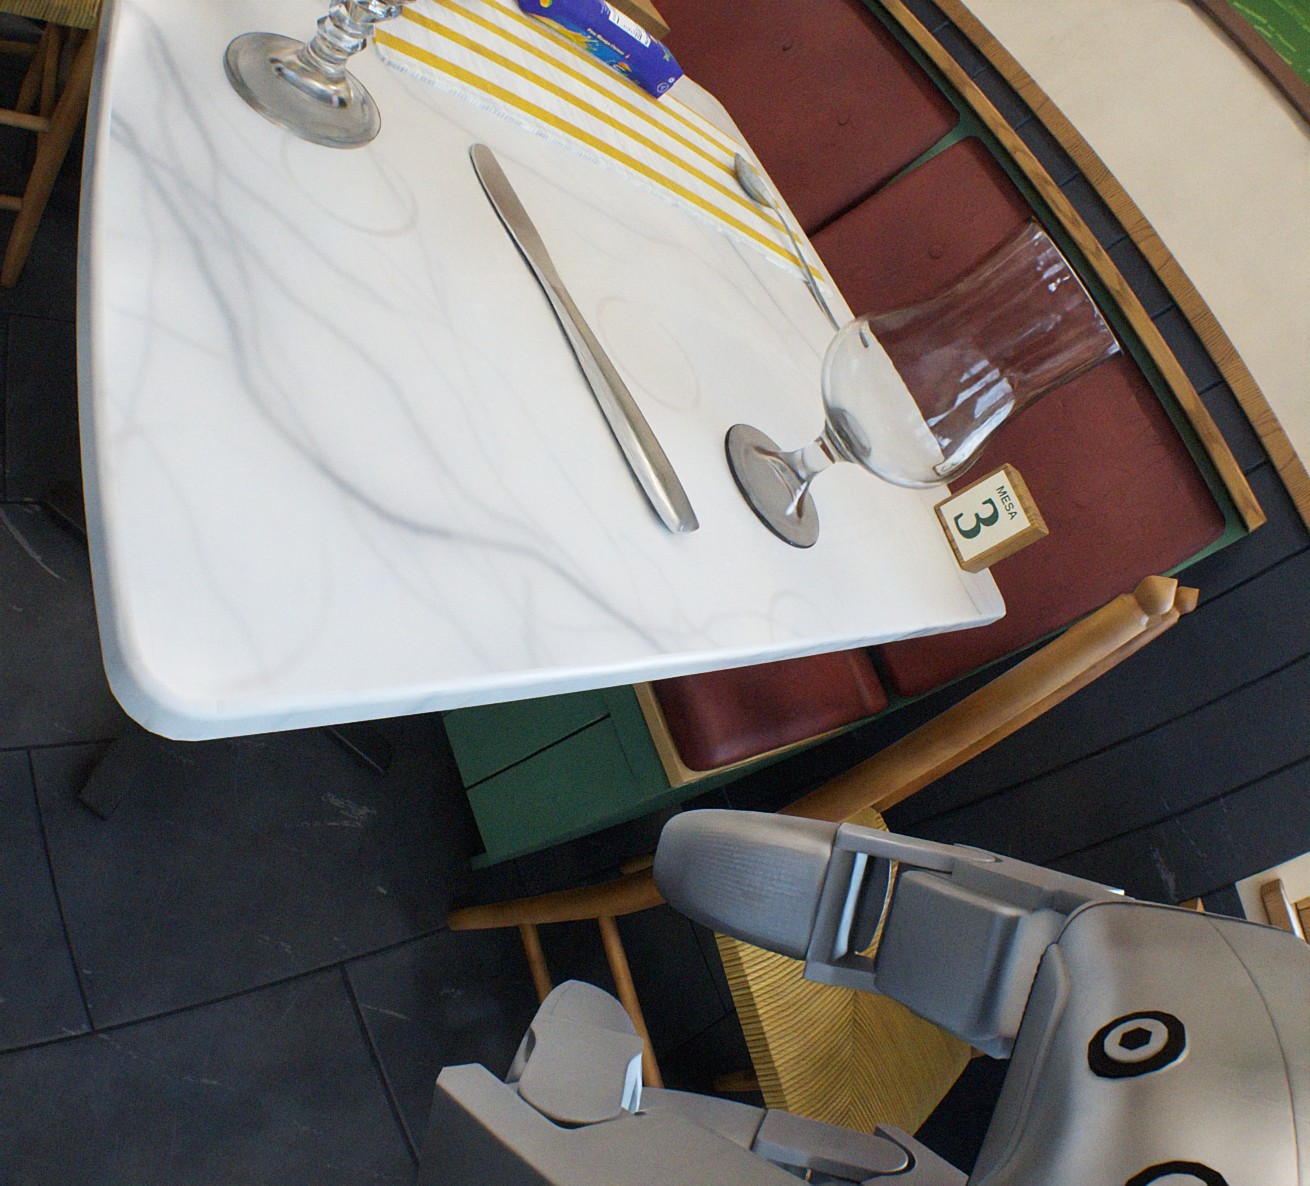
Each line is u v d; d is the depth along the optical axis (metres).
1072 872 1.002
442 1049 0.897
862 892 0.138
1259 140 0.820
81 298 0.202
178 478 0.191
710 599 0.343
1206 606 0.901
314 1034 0.799
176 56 0.255
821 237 1.160
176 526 0.185
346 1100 0.783
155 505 0.183
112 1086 0.618
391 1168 0.772
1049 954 0.084
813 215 1.171
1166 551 0.894
